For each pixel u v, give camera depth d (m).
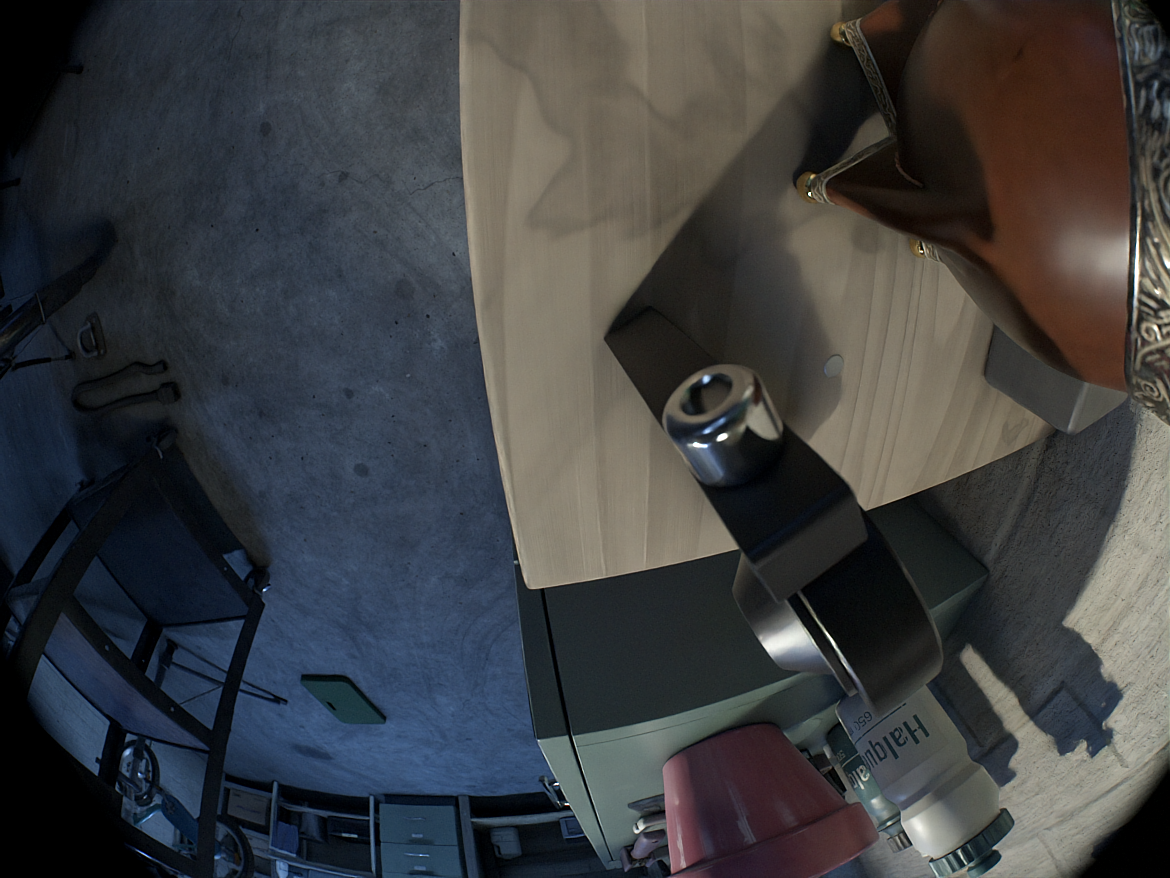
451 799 2.112
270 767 1.733
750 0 0.081
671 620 0.278
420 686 1.475
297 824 1.835
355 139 0.730
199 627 1.132
